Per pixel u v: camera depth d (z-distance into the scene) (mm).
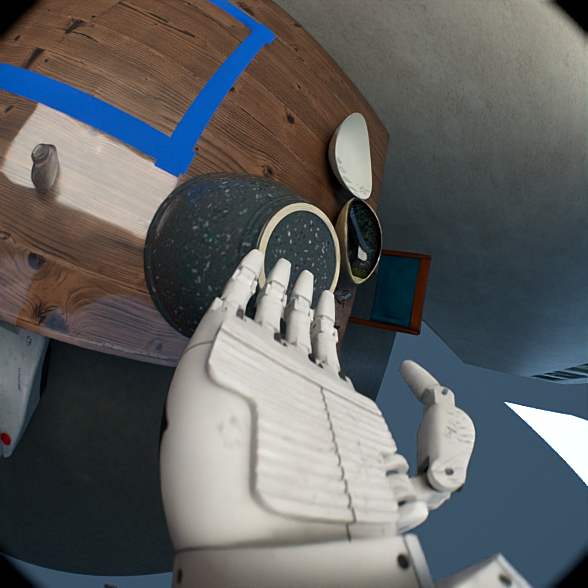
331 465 52
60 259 208
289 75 389
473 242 1192
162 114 259
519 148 511
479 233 1087
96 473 813
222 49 283
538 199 648
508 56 253
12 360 375
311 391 76
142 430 1018
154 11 174
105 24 134
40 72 104
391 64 470
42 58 92
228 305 113
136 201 266
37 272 188
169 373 1116
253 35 310
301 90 417
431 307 2868
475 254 1301
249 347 75
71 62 134
